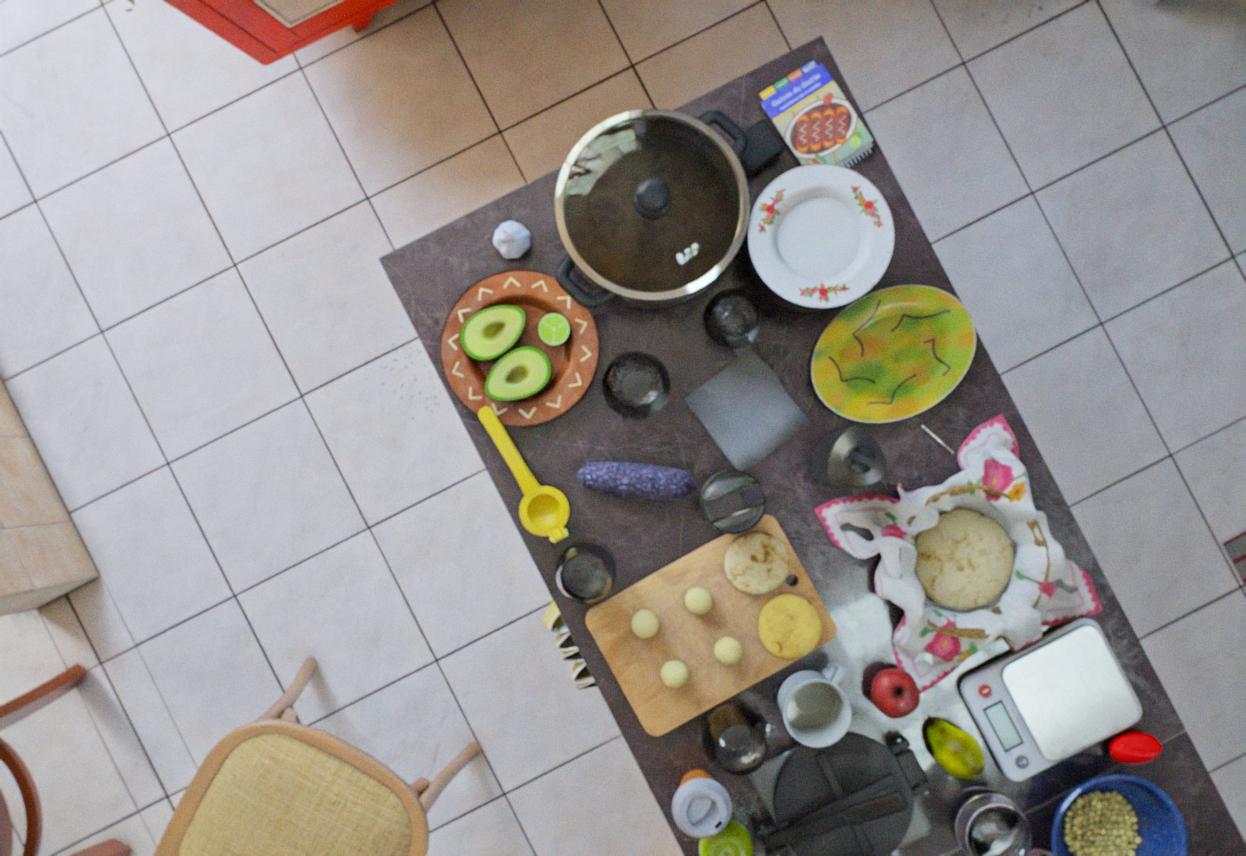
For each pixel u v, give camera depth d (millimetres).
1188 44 2571
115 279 2559
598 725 2534
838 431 1616
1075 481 2547
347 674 2537
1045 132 2567
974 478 1619
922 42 2572
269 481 2548
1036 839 1674
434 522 2545
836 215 1586
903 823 1639
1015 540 1669
